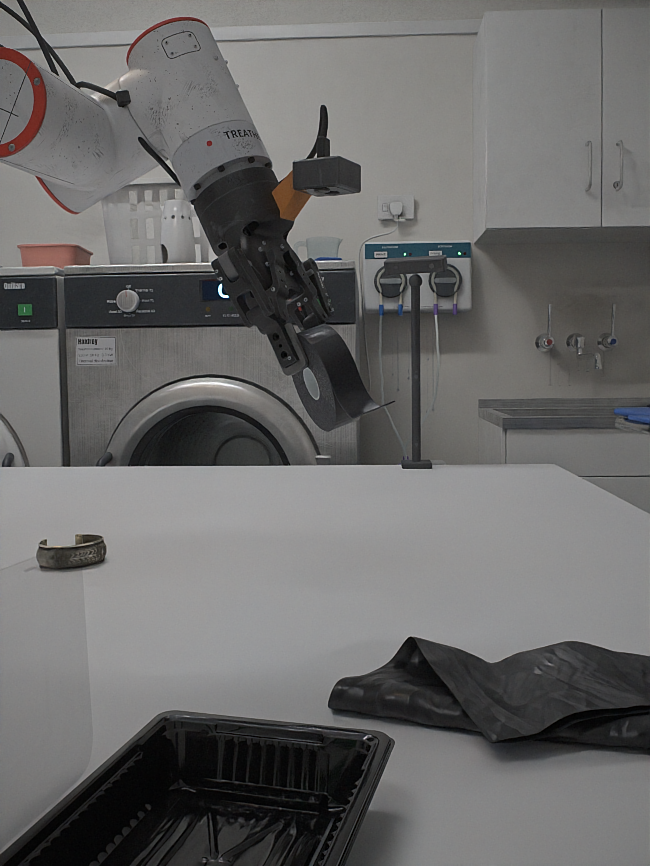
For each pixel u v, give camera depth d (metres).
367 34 2.671
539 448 2.250
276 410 1.969
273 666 0.581
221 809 0.384
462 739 0.463
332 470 1.671
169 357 2.015
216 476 1.599
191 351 2.012
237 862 0.342
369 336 2.753
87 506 1.265
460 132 2.690
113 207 2.190
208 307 1.995
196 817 0.377
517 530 1.046
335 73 2.695
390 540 0.996
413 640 0.562
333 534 1.036
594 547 0.943
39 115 0.601
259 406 1.966
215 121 0.683
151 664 0.587
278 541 0.998
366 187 2.718
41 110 0.600
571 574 0.824
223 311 1.995
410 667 0.554
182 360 2.014
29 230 2.782
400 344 2.750
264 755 0.405
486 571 0.841
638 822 0.374
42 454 2.049
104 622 0.685
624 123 2.372
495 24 2.369
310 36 2.680
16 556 0.930
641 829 0.368
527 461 2.255
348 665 0.581
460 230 2.713
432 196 2.710
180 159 0.694
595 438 2.241
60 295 2.047
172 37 0.691
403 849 0.357
